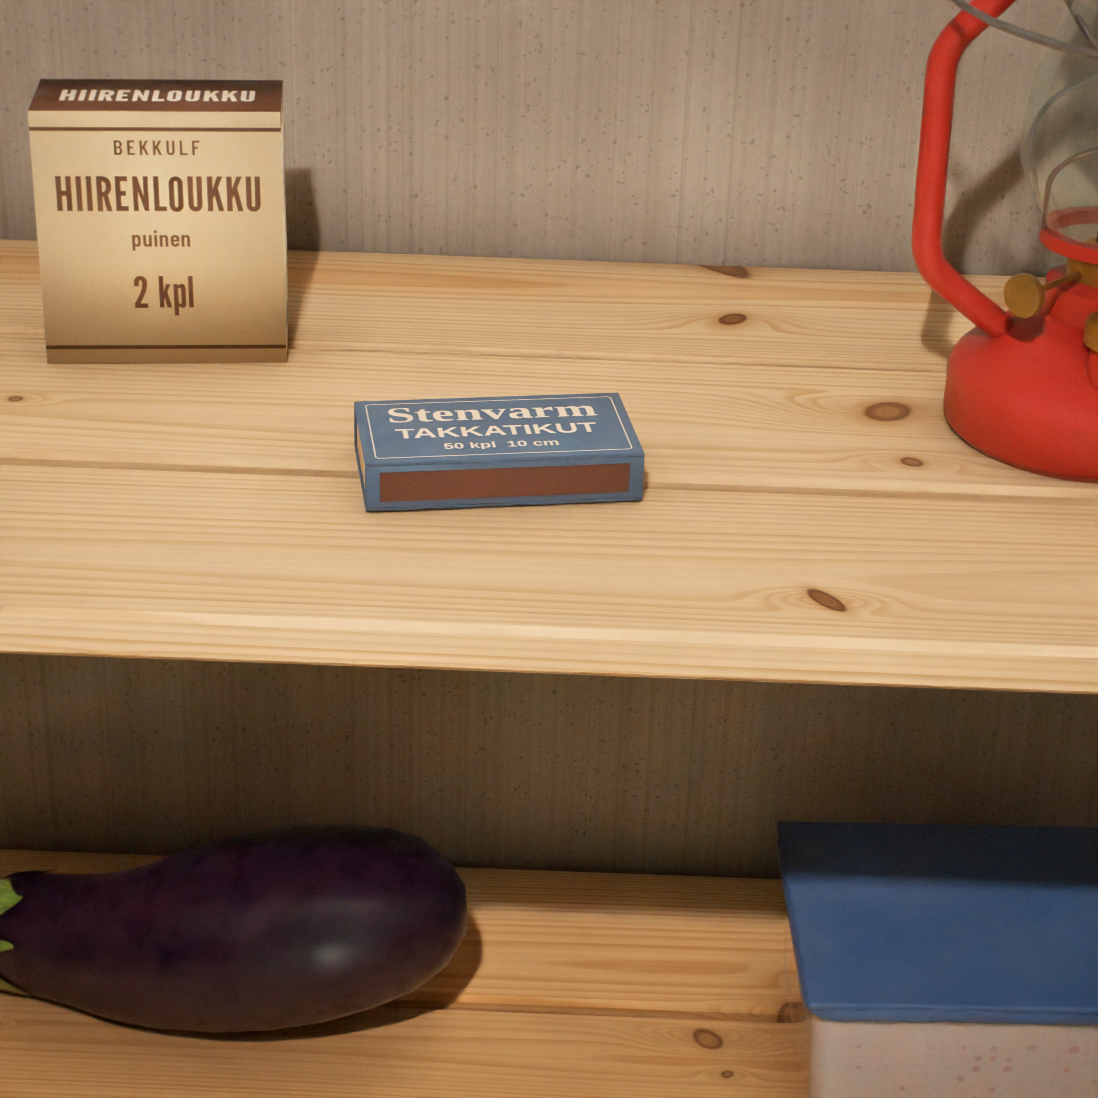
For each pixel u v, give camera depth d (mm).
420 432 960
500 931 1337
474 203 1206
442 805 1380
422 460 936
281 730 1358
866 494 983
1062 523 955
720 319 1144
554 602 882
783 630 868
